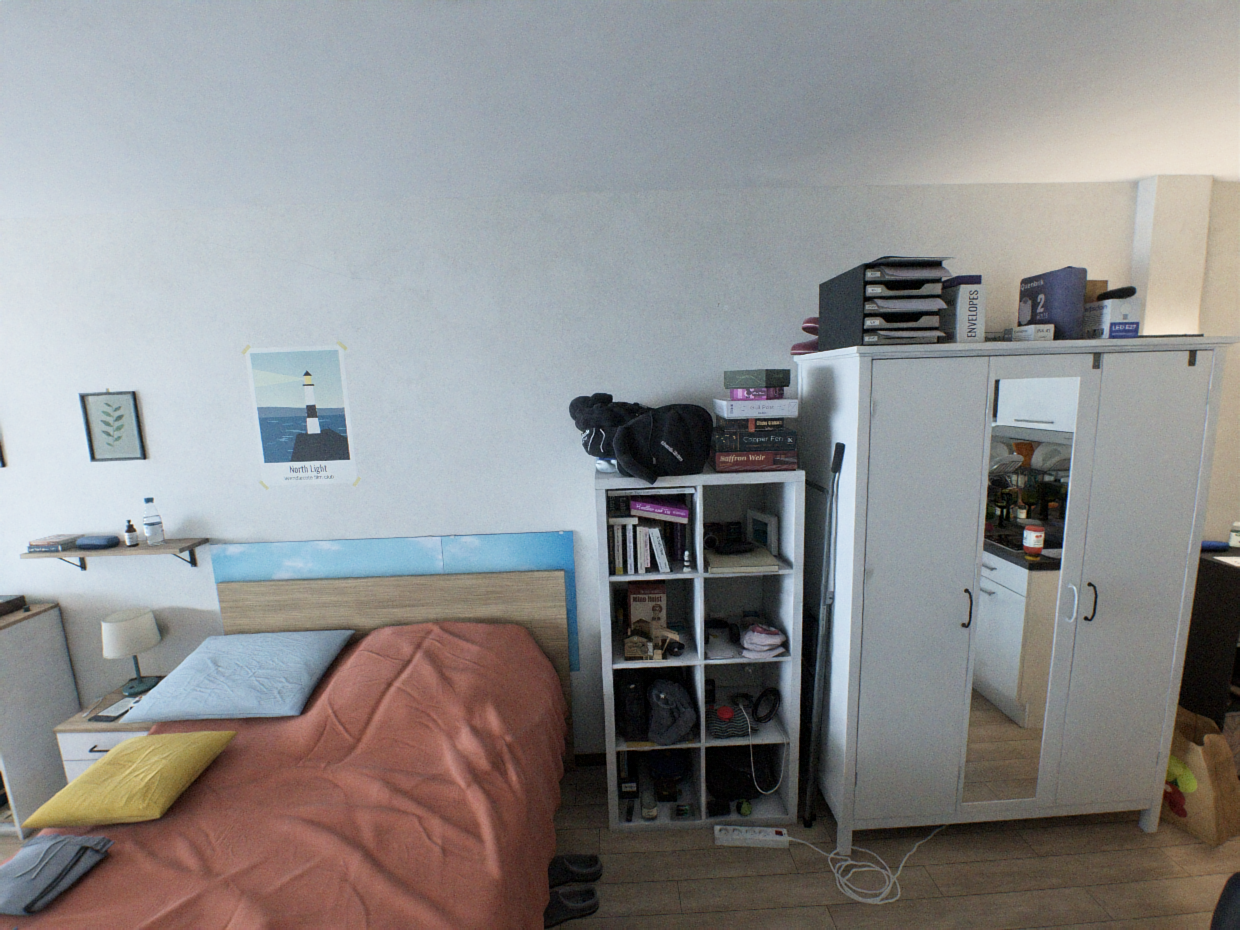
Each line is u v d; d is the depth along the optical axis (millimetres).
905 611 1822
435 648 2091
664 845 2043
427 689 1886
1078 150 1841
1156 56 1282
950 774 1922
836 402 1888
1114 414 1733
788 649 2044
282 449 2255
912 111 1547
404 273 2160
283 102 1378
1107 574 1817
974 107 1529
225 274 2146
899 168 1977
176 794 1494
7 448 2233
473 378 2228
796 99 1466
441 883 1265
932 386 1707
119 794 1446
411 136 1600
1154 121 1627
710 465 2107
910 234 2175
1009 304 2225
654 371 2239
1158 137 1742
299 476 2275
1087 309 1758
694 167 1917
